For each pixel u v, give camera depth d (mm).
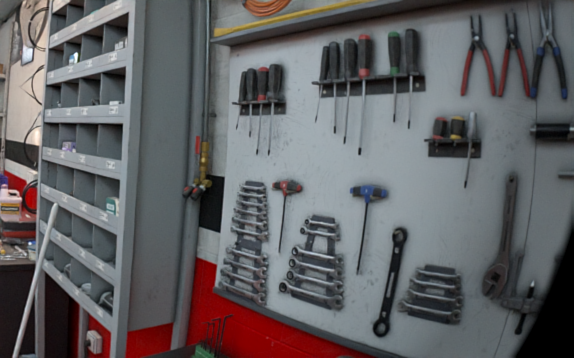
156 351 1568
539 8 471
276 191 1121
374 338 743
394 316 713
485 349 473
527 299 409
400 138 790
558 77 436
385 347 708
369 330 763
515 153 522
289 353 987
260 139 1200
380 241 798
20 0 4034
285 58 1135
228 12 1401
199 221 1444
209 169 1428
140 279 1369
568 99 412
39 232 2068
